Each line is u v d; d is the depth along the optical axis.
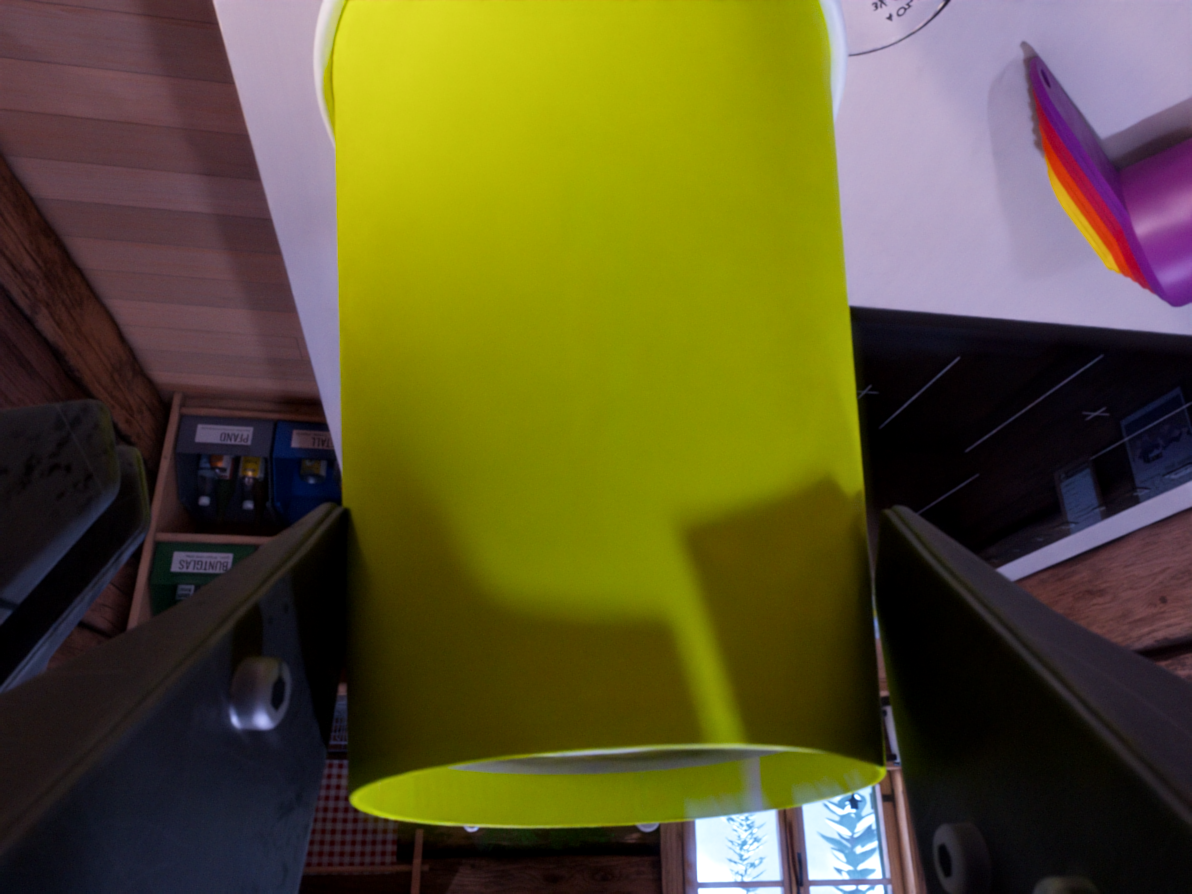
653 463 0.086
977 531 1.083
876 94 0.429
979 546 1.143
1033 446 0.836
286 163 0.471
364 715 0.090
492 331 0.094
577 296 0.093
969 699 0.079
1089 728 0.061
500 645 0.081
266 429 2.800
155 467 2.778
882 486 0.934
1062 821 0.065
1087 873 0.062
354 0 0.133
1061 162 0.426
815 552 0.090
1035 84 0.397
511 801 0.125
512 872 2.782
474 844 2.811
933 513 1.018
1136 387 0.723
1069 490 0.950
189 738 0.068
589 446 0.087
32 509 0.099
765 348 0.096
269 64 0.410
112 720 0.061
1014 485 0.934
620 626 0.080
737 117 0.108
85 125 1.722
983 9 0.385
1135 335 0.645
